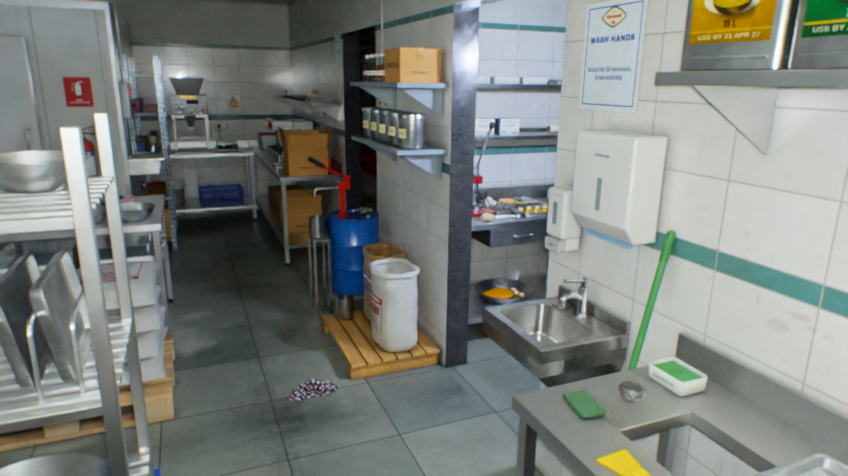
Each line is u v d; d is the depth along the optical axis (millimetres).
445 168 3285
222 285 4905
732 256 1580
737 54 1196
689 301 1733
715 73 1208
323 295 4712
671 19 1702
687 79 1276
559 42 4147
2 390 1241
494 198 4198
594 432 1405
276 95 7436
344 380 3385
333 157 5762
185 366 3522
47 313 1191
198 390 3254
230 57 7116
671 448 1802
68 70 4757
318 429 2908
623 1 1871
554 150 4360
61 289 1401
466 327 3540
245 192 7587
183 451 2721
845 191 1293
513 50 4023
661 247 1818
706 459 1726
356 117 5280
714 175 1611
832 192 1319
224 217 7297
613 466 1276
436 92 3202
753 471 1579
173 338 3652
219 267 5370
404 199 3960
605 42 1966
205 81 7074
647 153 1726
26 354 1282
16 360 1187
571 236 2160
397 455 2715
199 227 6793
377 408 3101
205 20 6910
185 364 3546
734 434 1405
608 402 1538
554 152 4365
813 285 1379
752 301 1535
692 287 1718
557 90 4240
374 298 3496
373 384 3345
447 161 3252
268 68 7317
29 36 4601
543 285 4374
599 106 2023
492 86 3743
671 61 1715
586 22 2048
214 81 7113
